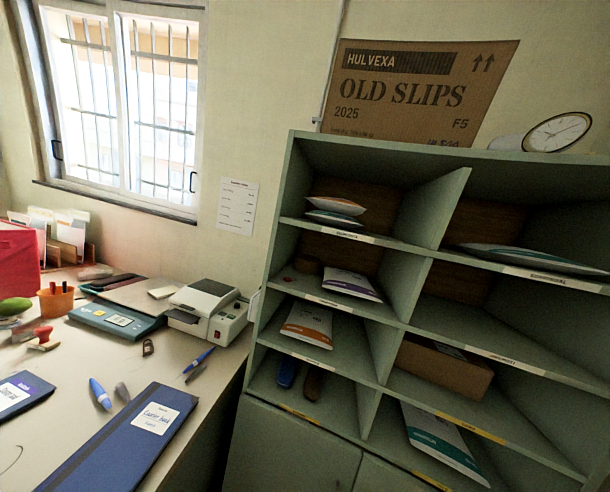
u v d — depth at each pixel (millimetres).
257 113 811
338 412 595
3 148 1197
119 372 562
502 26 605
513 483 528
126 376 554
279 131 801
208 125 874
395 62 414
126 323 694
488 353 421
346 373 512
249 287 969
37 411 460
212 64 824
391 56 414
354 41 421
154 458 400
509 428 475
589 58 581
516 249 452
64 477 368
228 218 926
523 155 355
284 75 762
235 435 625
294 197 577
